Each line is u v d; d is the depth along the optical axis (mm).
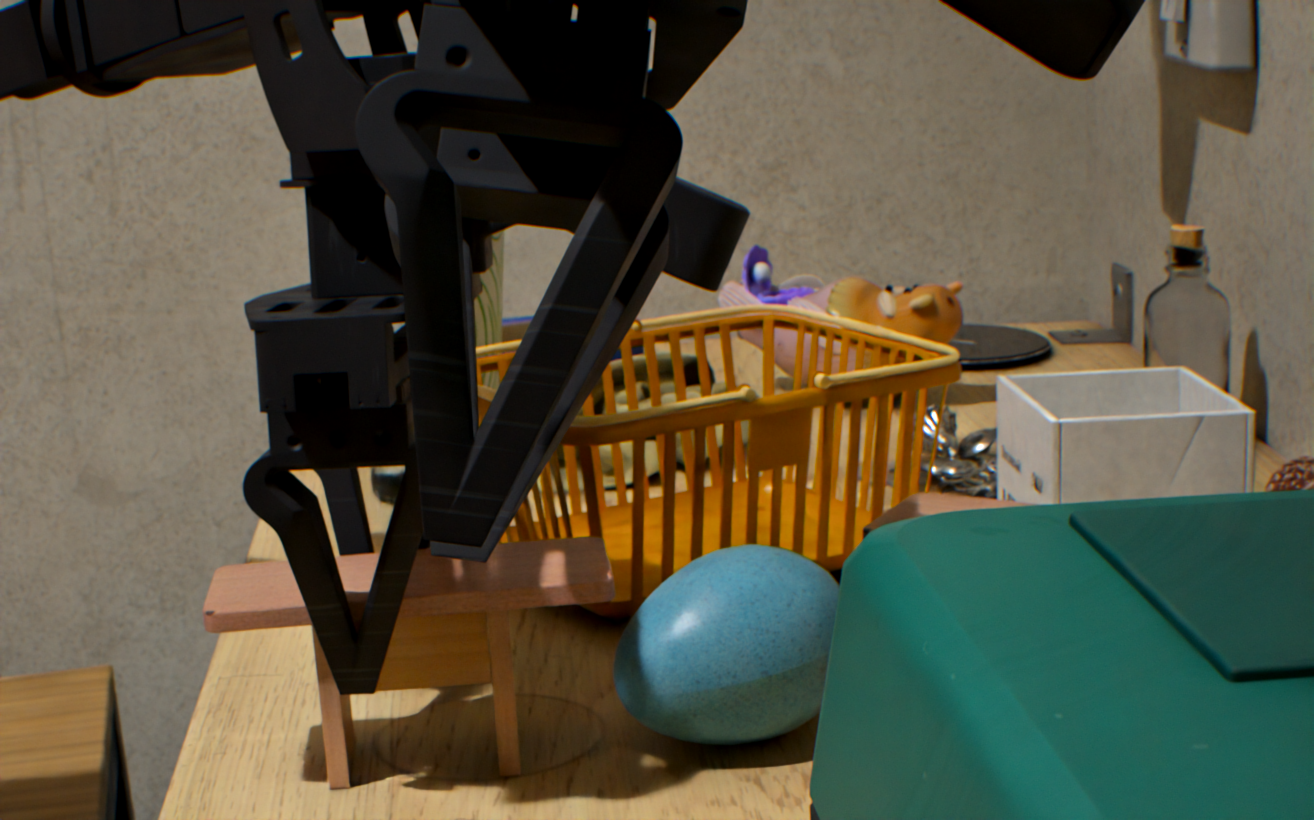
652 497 886
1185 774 229
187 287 1251
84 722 1185
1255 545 296
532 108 350
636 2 349
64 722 1188
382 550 603
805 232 1242
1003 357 1121
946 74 1205
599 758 666
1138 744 238
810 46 1199
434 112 357
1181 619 270
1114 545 299
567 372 361
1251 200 948
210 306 1256
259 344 559
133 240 1240
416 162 351
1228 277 995
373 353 557
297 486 607
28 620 1331
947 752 261
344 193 603
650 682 637
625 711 700
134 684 1349
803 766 648
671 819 620
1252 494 326
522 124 358
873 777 299
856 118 1216
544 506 866
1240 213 965
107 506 1303
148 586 1324
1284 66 878
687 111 1214
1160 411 785
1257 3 899
